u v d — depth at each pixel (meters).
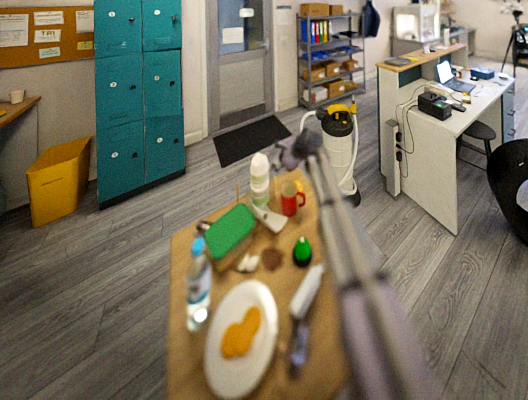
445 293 1.102
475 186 1.718
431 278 1.162
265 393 0.467
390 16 4.532
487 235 1.365
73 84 1.829
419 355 0.259
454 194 1.359
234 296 0.610
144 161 1.707
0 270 1.236
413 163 1.595
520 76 4.028
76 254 1.308
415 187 1.585
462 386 0.838
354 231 0.406
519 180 1.263
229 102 2.598
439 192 1.438
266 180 0.906
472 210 1.526
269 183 1.002
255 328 0.552
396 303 0.304
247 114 2.708
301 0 3.211
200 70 2.402
